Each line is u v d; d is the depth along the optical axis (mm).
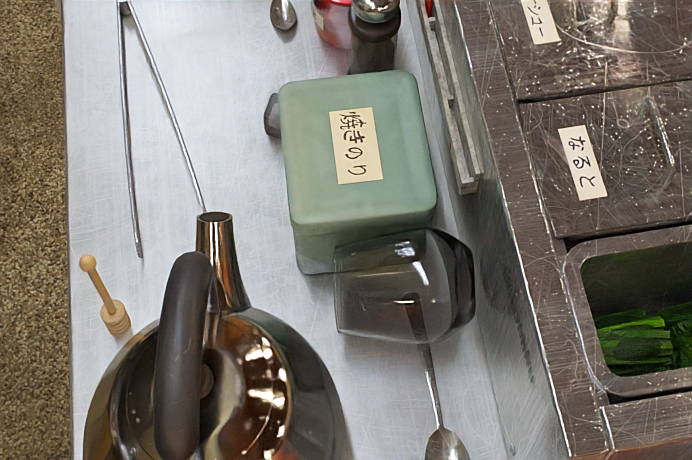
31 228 1747
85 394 771
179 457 547
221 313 675
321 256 791
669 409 599
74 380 776
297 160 768
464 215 798
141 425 624
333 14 888
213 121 888
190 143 877
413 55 925
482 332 787
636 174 682
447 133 756
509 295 678
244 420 624
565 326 622
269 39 931
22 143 1827
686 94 714
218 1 951
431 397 759
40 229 1746
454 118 766
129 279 816
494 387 768
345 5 871
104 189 854
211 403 625
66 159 868
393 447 755
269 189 857
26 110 1860
